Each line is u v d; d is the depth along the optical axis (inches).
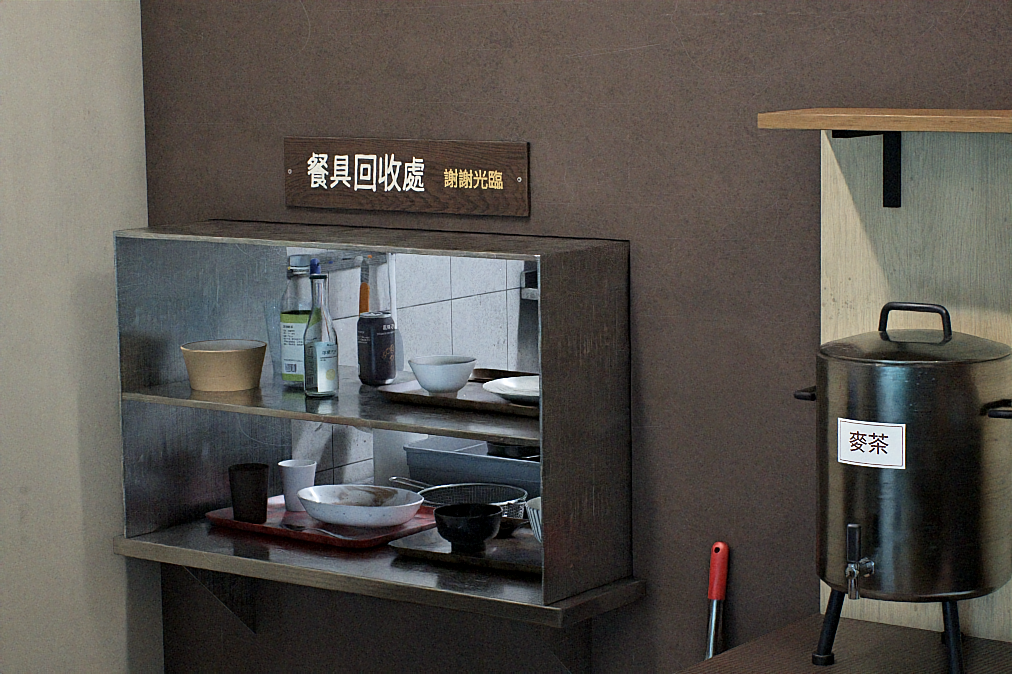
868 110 135.90
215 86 169.19
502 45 154.30
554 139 152.78
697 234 147.38
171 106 171.89
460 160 156.90
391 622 165.46
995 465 128.41
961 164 135.79
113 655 174.66
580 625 154.45
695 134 146.63
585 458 148.14
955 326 137.18
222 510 171.66
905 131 129.66
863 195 139.63
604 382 149.28
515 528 164.06
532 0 152.52
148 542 165.04
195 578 176.00
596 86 150.45
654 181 148.76
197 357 164.05
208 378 164.24
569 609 145.71
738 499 147.89
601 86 150.23
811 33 141.18
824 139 140.70
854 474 128.54
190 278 169.57
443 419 151.68
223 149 169.45
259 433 176.48
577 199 152.29
